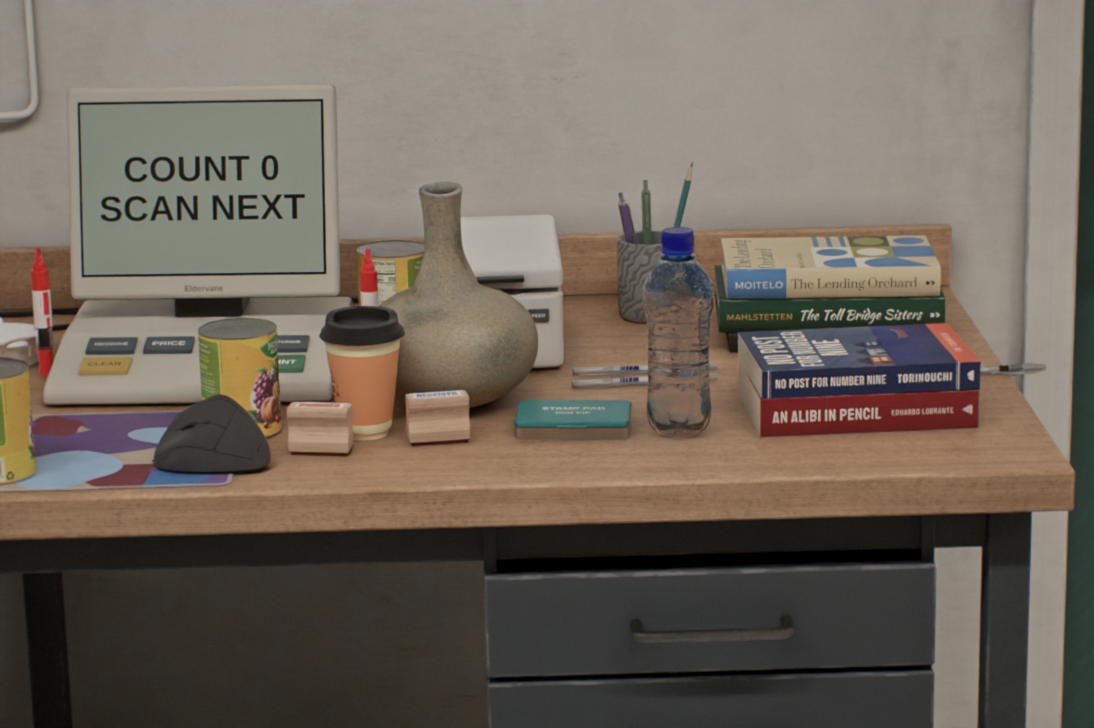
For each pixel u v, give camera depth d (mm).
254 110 2917
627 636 2622
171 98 2920
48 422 2762
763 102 3186
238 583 3326
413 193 3204
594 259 3193
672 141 3196
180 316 2959
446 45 3159
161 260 2929
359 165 3194
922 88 3186
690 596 2613
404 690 3368
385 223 3213
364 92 3171
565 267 3195
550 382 2868
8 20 3139
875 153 3205
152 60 3155
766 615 2620
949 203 3223
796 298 2950
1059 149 3195
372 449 2662
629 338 3025
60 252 3175
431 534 2613
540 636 2619
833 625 2624
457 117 3182
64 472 2607
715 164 3204
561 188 3207
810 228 3199
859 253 2995
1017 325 3265
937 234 3196
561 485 2552
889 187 3217
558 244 2932
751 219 3223
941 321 2945
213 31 3148
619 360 2942
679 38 3164
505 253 2904
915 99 3190
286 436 2708
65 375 2832
